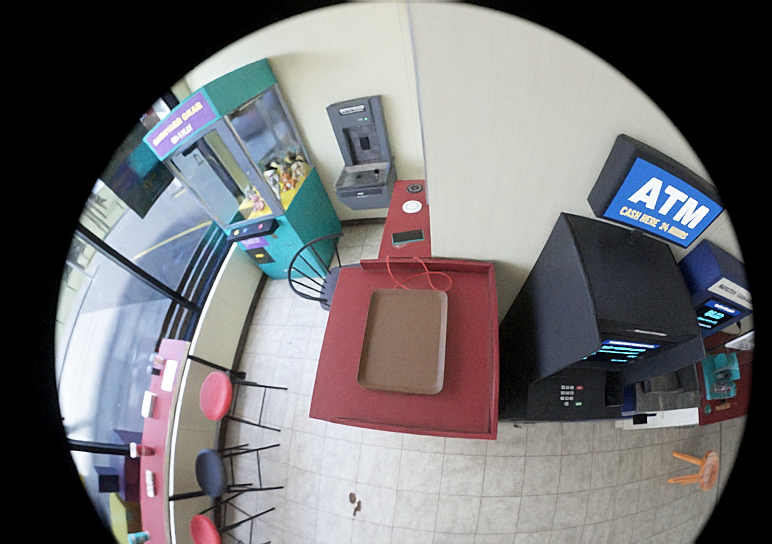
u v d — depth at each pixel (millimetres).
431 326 774
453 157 450
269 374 2009
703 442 1148
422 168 1716
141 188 781
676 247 447
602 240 477
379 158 1610
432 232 715
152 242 3809
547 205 522
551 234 605
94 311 3845
